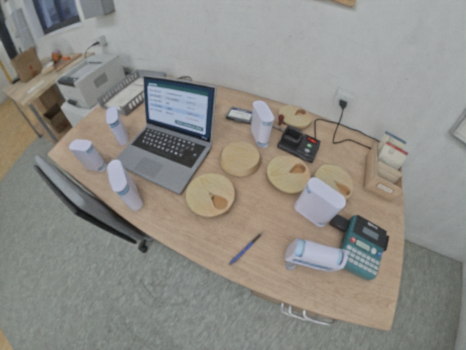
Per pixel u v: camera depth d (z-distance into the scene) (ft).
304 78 2.528
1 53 7.373
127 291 3.410
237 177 2.193
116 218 2.017
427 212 2.957
